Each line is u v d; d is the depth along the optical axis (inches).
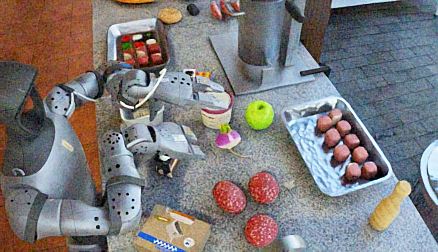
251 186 32.63
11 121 20.84
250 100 41.86
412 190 59.19
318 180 34.39
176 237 28.61
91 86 32.55
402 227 30.69
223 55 46.97
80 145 30.30
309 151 36.79
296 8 33.75
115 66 33.39
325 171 35.09
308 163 33.66
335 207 32.38
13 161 24.22
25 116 24.57
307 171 35.16
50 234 22.84
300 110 39.18
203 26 52.39
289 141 37.74
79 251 35.91
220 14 51.99
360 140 36.92
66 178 26.60
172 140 30.10
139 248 28.79
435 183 51.38
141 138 27.40
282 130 38.77
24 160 24.34
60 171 26.08
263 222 29.84
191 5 54.70
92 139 83.39
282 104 41.44
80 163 29.16
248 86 42.91
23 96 20.40
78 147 29.52
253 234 29.10
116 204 24.12
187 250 27.86
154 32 51.35
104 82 34.59
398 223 30.99
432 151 55.97
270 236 29.09
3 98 19.83
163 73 28.92
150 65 46.20
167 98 30.46
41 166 24.74
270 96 42.33
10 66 20.79
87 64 102.67
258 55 41.09
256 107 37.49
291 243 23.52
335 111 38.74
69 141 28.24
